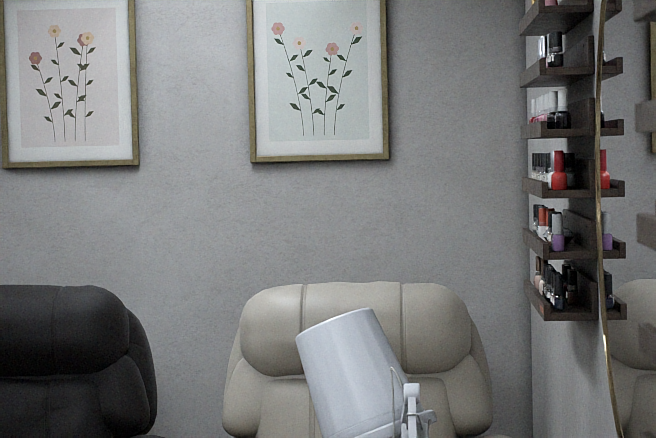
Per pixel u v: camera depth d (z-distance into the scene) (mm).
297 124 4749
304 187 4769
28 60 4791
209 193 4787
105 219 4810
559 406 3781
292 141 4753
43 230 4824
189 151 4786
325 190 4765
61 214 4818
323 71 4738
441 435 4062
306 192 4769
